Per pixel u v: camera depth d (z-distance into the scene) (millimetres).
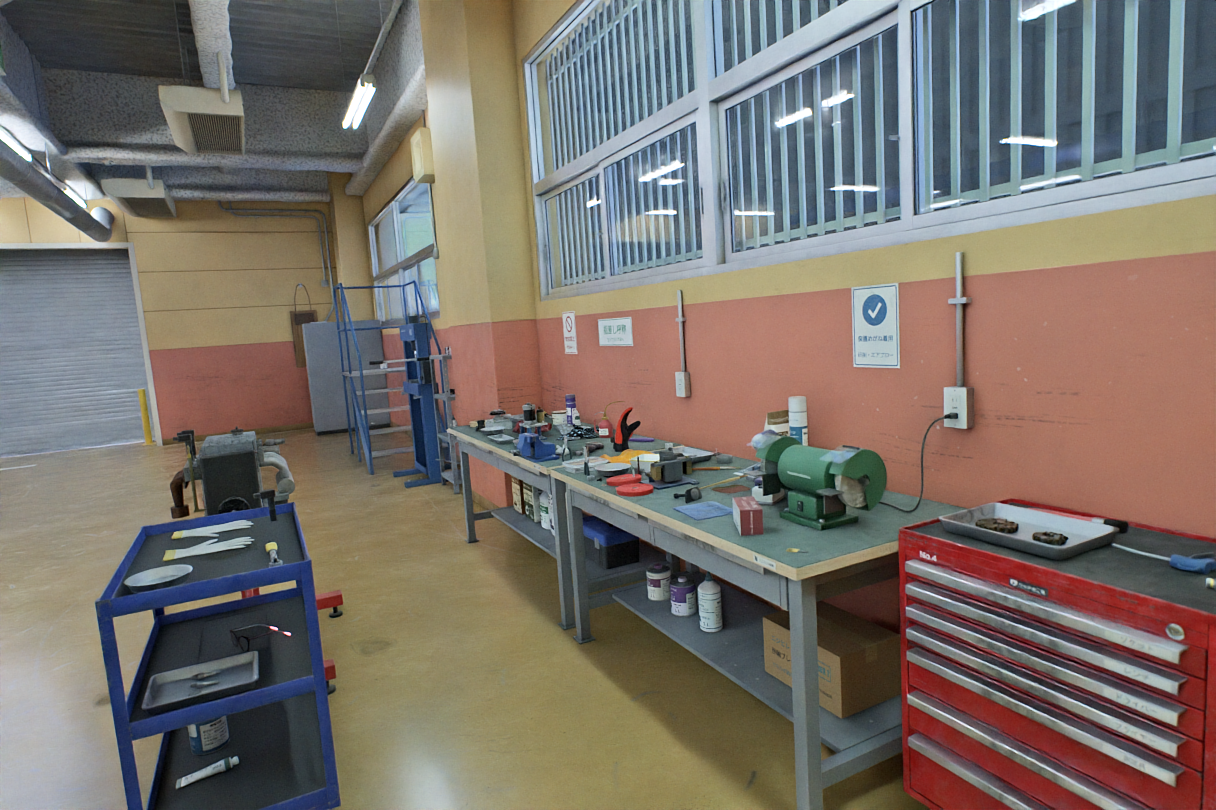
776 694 2296
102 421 11513
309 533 5347
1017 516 1821
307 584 1883
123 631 3686
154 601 1728
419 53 6788
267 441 3306
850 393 2521
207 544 2217
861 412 2485
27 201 10079
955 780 1732
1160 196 1621
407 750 2451
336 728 2622
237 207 11271
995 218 1979
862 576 1981
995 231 1973
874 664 2179
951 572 1664
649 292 3695
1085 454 1823
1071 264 1802
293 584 4232
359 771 2350
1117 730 1343
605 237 4114
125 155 8403
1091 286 1764
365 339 11171
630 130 3700
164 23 7206
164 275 10895
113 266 11481
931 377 2211
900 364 2312
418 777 2297
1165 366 1640
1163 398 1651
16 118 6771
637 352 3880
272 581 1845
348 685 2943
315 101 9404
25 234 10097
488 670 2990
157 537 2353
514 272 5083
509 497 5196
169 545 2245
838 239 2565
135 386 11701
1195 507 1619
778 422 2699
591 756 2346
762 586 1946
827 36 2444
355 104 6195
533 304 5167
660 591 3117
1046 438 1909
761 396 2968
